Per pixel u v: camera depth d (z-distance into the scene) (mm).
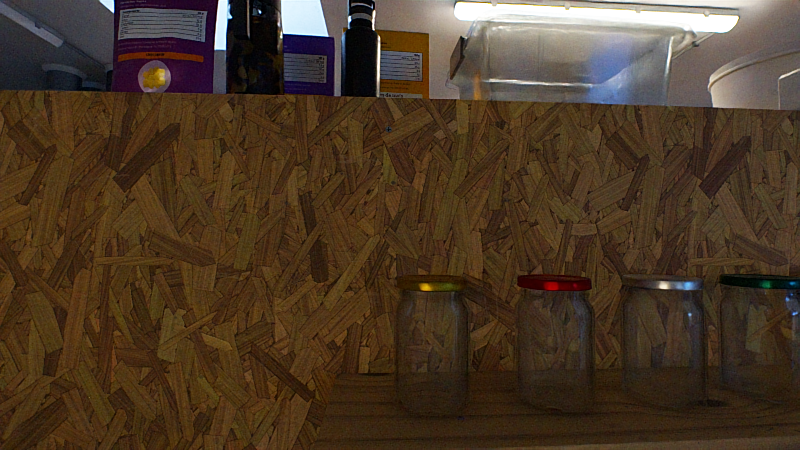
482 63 2102
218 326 445
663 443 293
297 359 448
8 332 431
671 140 487
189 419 438
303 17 1985
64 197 441
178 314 443
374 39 691
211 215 450
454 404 363
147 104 452
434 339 458
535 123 478
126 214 444
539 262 470
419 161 467
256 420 442
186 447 436
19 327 432
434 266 462
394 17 1671
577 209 476
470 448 285
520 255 469
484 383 417
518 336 464
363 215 460
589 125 482
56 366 432
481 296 464
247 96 459
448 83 2374
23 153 441
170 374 439
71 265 438
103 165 446
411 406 358
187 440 437
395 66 835
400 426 319
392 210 462
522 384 414
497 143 474
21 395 428
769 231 489
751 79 773
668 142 487
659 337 474
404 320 457
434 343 458
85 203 442
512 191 472
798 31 1737
